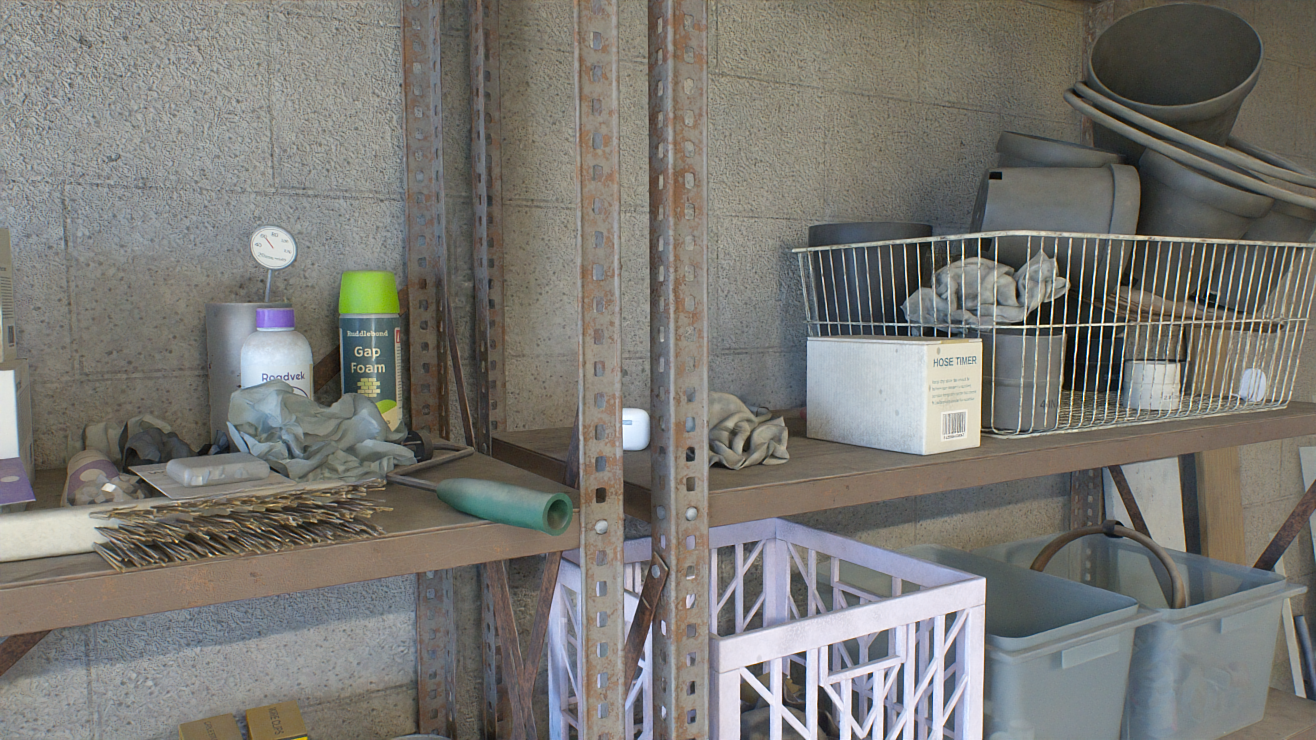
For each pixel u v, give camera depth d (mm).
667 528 796
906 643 974
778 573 1321
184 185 1015
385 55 1113
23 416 788
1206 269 1275
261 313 883
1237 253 1340
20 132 937
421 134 1141
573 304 1260
